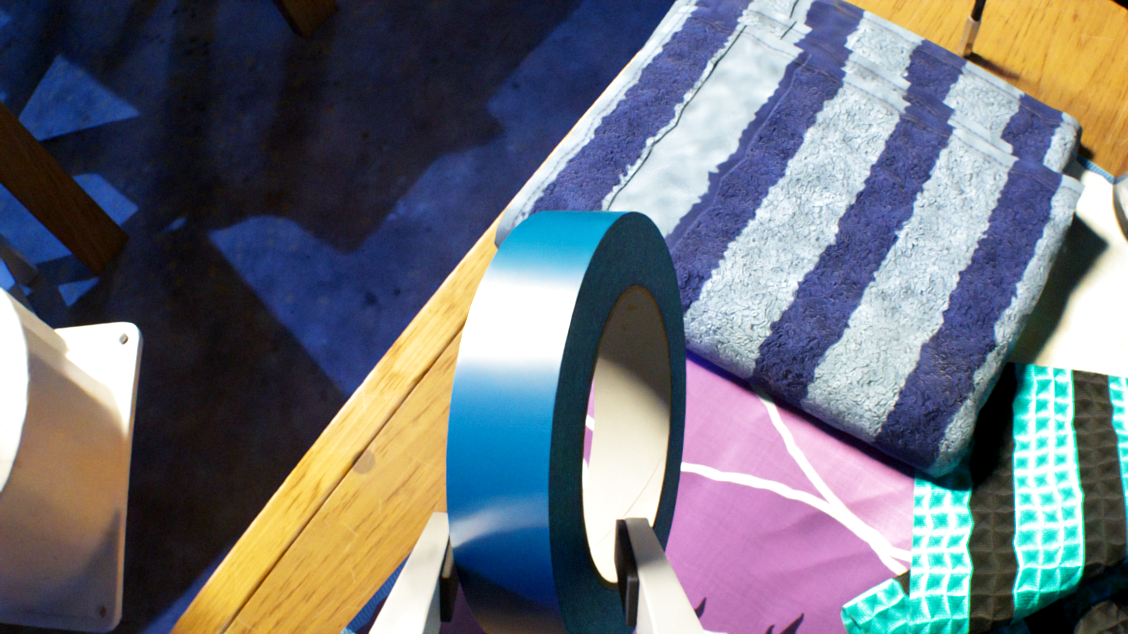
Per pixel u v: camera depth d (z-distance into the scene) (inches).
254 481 51.07
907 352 12.33
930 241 13.17
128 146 62.35
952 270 12.94
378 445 13.56
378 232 56.76
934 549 11.53
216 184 59.82
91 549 12.83
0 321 11.69
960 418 11.67
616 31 61.21
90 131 63.56
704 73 14.82
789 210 13.62
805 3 15.61
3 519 10.78
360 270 55.82
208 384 53.86
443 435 13.52
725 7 15.57
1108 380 12.45
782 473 12.70
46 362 11.96
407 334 14.24
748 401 13.18
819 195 13.67
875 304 12.85
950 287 12.84
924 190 13.52
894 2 15.93
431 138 59.18
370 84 61.65
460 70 61.23
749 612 11.97
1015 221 13.12
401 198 57.57
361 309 54.74
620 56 60.28
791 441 12.87
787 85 14.53
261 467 51.37
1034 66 15.09
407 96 60.83
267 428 52.30
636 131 14.49
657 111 14.60
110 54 66.71
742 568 12.23
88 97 65.09
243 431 52.38
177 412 53.33
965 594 11.04
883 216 13.41
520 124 58.85
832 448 12.75
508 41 61.82
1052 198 13.05
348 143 59.80
